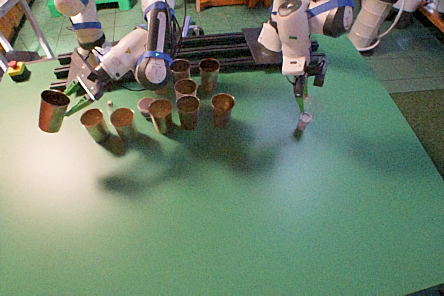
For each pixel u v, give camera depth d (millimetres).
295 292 731
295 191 891
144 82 738
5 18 2411
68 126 1028
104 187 896
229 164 942
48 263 765
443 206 858
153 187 897
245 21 2705
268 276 755
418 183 905
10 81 1173
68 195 879
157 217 845
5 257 769
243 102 1089
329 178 915
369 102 1104
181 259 780
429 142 1931
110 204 865
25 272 748
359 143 992
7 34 2437
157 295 728
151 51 712
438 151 1888
